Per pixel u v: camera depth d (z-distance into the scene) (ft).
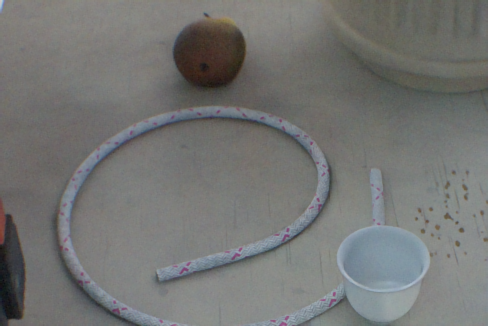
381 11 3.447
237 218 3.289
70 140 3.517
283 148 3.486
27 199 3.344
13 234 2.792
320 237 3.240
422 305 3.077
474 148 3.492
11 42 3.868
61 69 3.758
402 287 2.849
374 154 3.470
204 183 3.385
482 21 3.393
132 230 3.258
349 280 2.866
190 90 3.674
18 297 2.793
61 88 3.690
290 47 3.826
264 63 3.767
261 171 3.418
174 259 3.184
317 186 3.376
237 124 3.561
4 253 2.701
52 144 3.505
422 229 3.260
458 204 3.330
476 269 3.163
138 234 3.247
